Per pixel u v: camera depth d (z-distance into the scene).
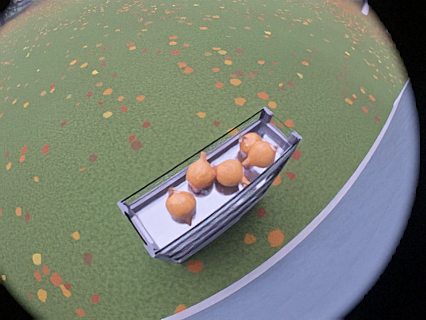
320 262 0.319
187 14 2.408
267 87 1.449
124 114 1.350
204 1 2.819
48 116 1.415
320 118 1.264
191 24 2.171
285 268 0.483
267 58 1.689
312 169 1.050
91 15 2.954
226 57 1.693
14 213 0.946
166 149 1.176
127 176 1.090
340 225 0.436
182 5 2.700
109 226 0.933
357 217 0.359
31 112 1.475
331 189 0.968
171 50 1.800
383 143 0.736
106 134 1.262
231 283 0.759
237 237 0.883
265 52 1.754
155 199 0.550
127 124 1.298
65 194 1.033
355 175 0.882
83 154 1.184
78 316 0.637
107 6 3.199
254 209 0.954
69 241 0.878
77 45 2.147
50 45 2.369
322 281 0.228
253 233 0.887
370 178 0.526
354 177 0.862
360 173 0.784
